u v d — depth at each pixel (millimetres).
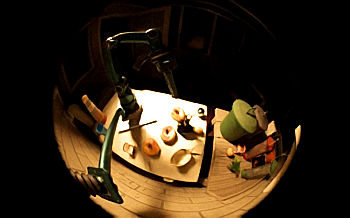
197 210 58
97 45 373
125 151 294
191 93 1930
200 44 4093
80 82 365
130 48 1328
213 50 4145
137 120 437
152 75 1819
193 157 351
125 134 386
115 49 183
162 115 496
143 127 432
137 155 326
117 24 913
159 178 416
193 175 286
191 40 4011
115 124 185
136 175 298
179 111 492
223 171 265
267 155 222
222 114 501
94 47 339
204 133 441
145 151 320
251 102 987
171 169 304
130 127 403
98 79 739
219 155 329
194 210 60
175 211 57
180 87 2040
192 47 4432
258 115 276
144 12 499
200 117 509
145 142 349
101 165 51
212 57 1721
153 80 1920
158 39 165
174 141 401
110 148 103
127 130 404
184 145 391
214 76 2154
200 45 4150
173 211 57
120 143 345
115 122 192
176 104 561
